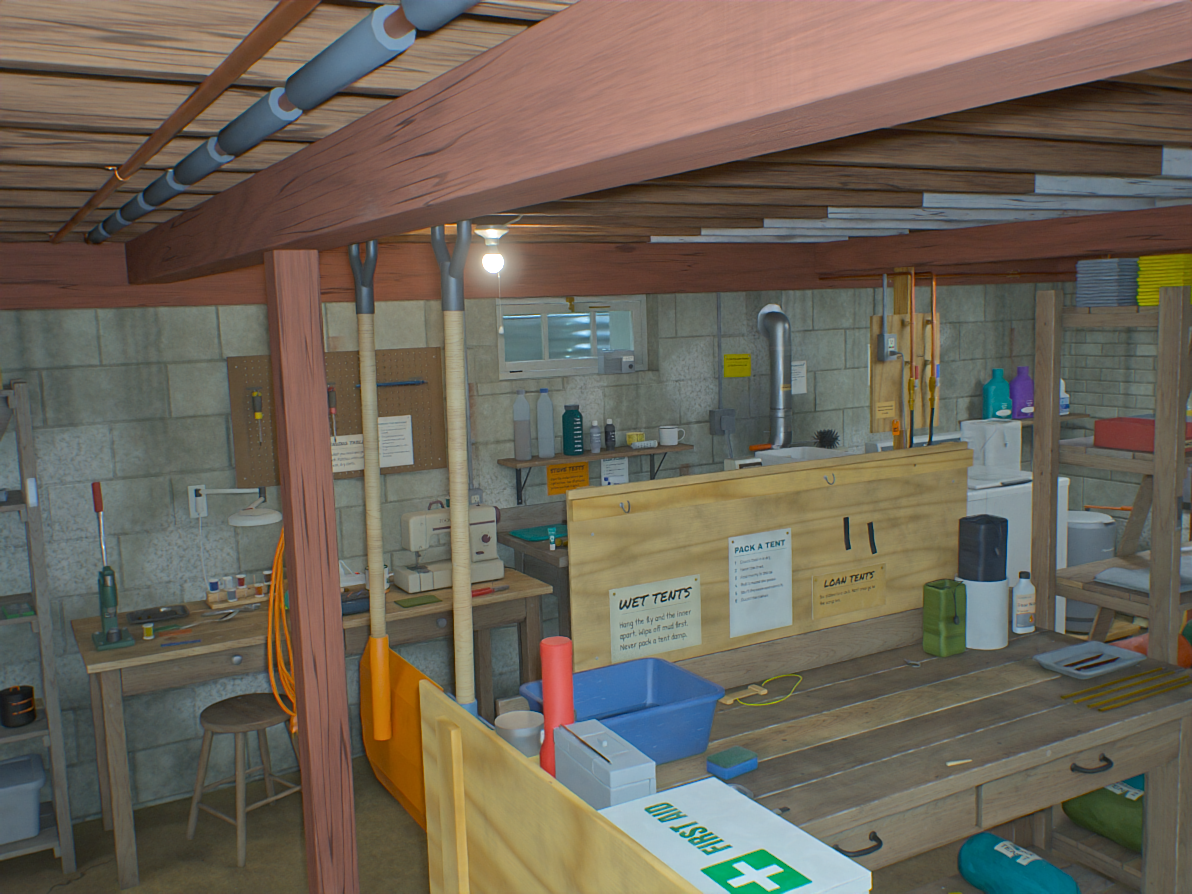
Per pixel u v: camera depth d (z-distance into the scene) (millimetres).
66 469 3901
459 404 1843
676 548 2714
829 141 2247
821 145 2238
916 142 2363
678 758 2395
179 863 3718
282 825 3965
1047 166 2570
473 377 4626
